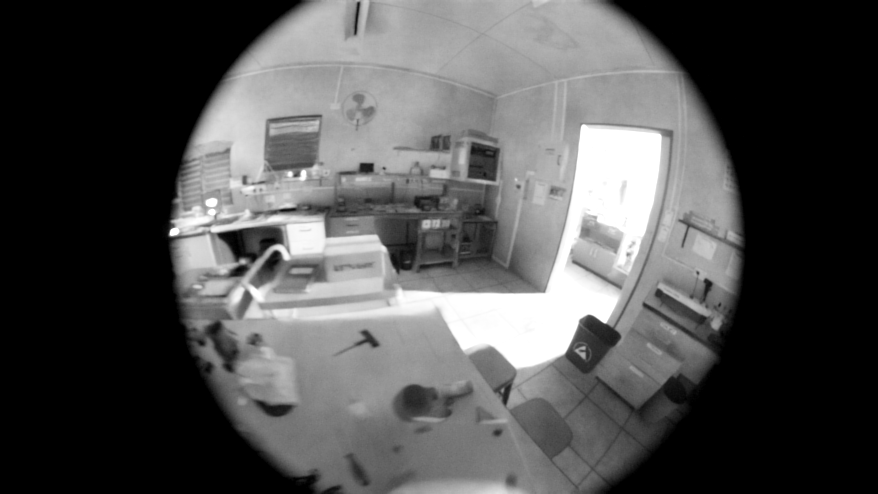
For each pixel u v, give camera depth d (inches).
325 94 65.08
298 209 75.18
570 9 23.10
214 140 38.72
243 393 8.44
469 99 99.39
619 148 136.09
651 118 37.14
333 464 7.36
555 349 57.30
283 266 29.69
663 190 42.69
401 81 79.34
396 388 16.25
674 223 37.92
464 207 119.48
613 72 42.14
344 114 74.22
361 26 36.63
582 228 126.38
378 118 82.99
